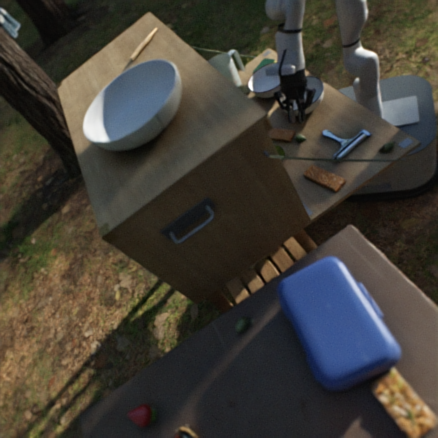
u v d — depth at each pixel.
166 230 0.805
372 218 1.685
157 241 0.820
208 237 0.880
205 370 0.763
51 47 5.159
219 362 0.758
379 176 1.611
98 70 1.194
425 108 1.509
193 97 0.861
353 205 1.765
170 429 0.732
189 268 0.927
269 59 1.439
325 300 0.652
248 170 0.793
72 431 1.816
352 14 1.213
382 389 0.599
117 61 1.164
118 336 1.990
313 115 1.208
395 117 1.541
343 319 0.621
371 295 0.692
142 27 1.215
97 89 1.122
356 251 0.750
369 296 0.642
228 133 0.736
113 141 0.777
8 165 3.765
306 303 0.664
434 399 0.571
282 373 0.692
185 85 0.904
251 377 0.714
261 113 0.722
